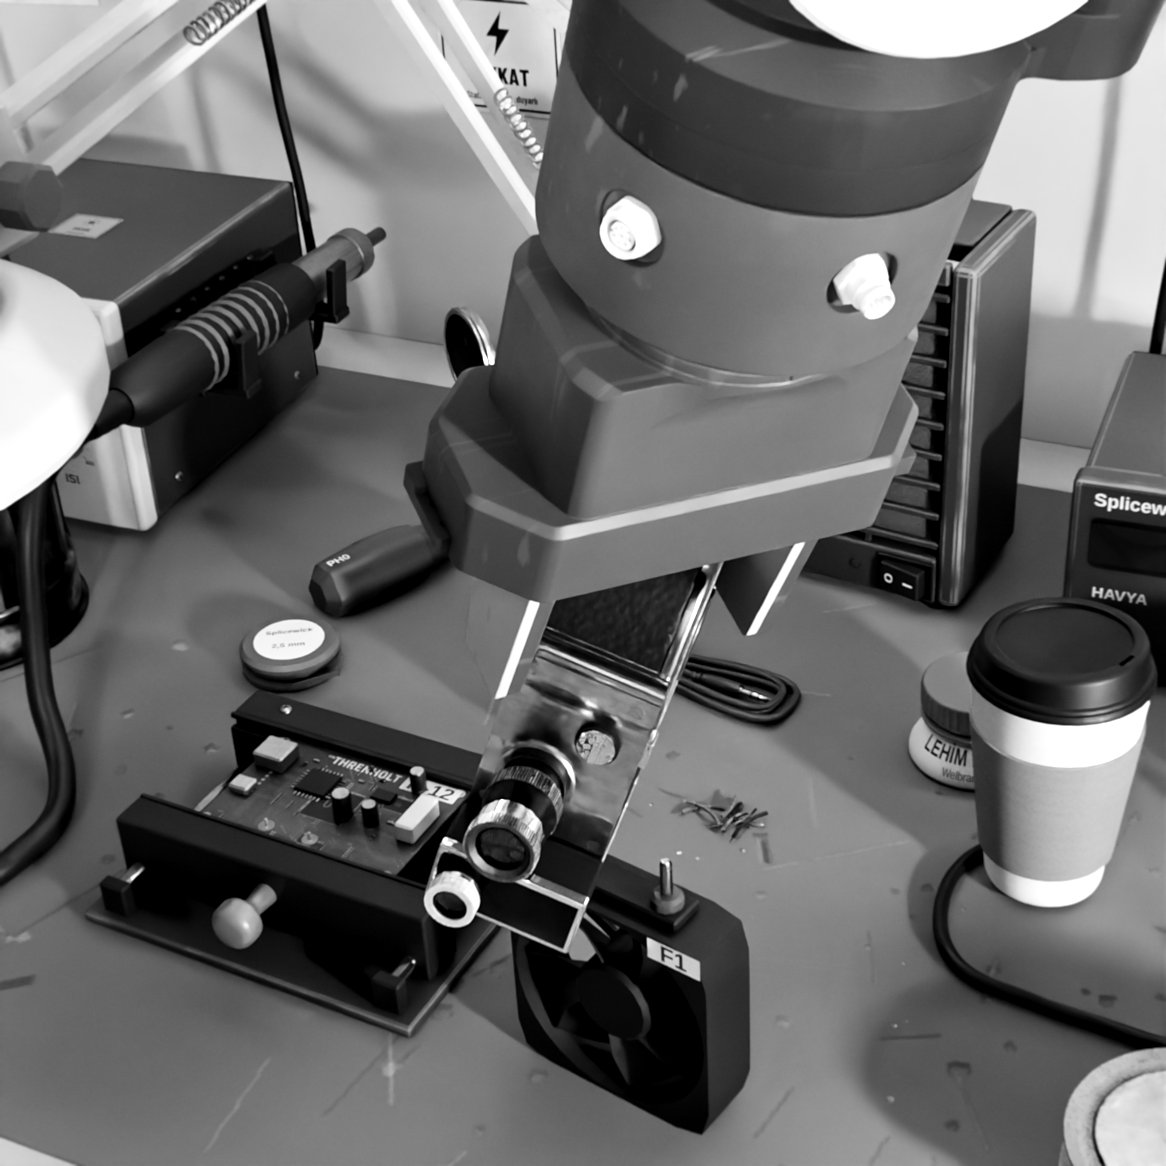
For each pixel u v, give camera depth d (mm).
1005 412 900
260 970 732
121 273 984
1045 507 995
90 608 960
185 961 745
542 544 440
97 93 1212
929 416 874
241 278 1050
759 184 363
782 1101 672
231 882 747
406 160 1140
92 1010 726
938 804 801
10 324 539
